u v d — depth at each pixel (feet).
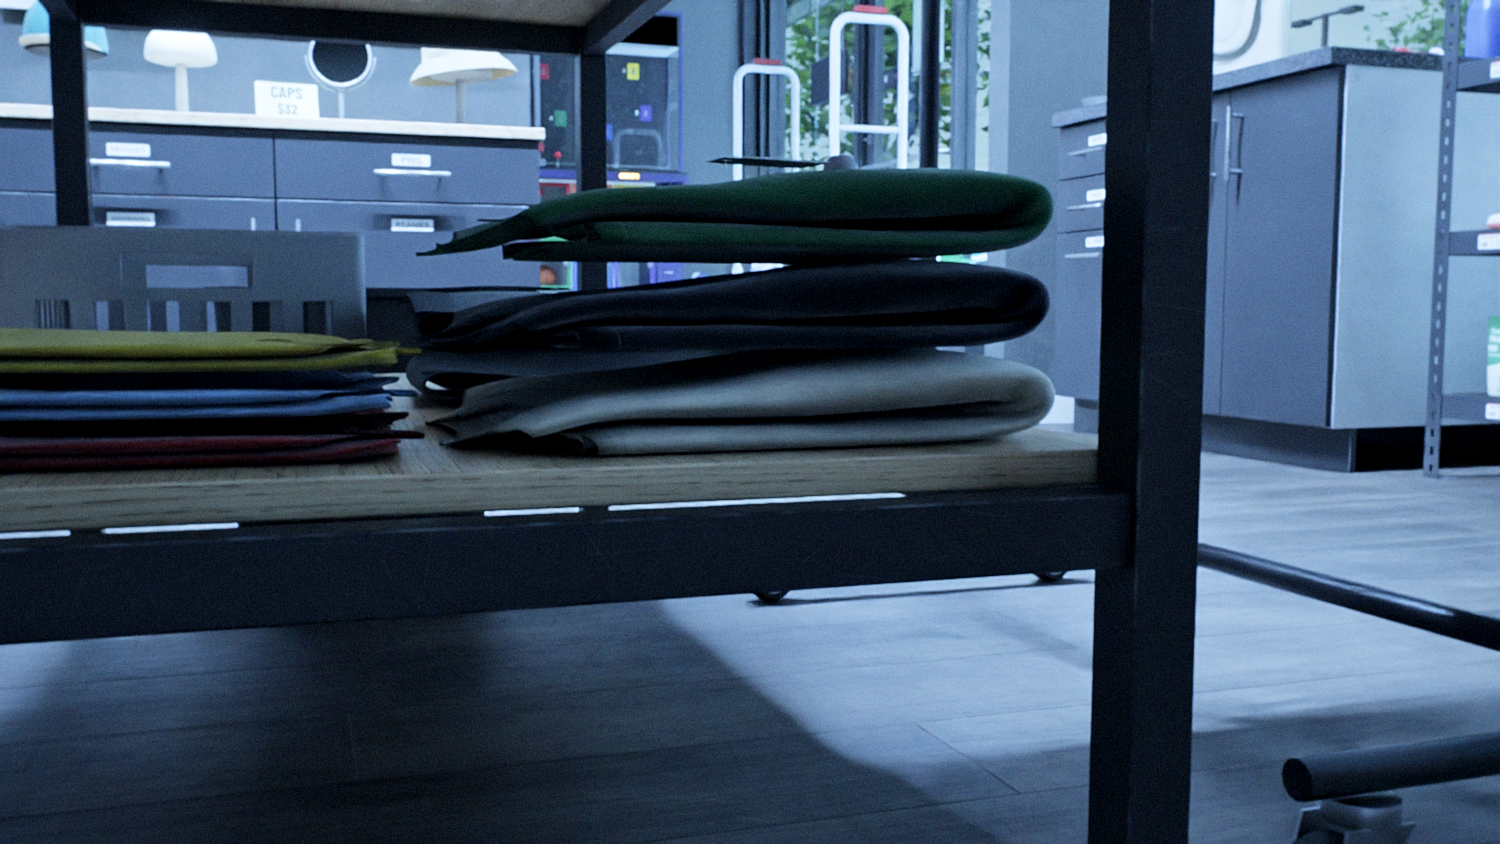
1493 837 3.032
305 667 4.430
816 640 4.809
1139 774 2.389
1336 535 7.072
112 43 10.862
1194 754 3.591
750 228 2.357
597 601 2.061
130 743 3.656
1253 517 7.675
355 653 4.610
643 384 2.724
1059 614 5.229
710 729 3.791
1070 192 12.650
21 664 4.457
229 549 1.883
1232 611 5.289
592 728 3.797
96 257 3.552
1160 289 2.319
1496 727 3.830
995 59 13.707
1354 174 9.527
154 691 4.149
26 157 9.510
